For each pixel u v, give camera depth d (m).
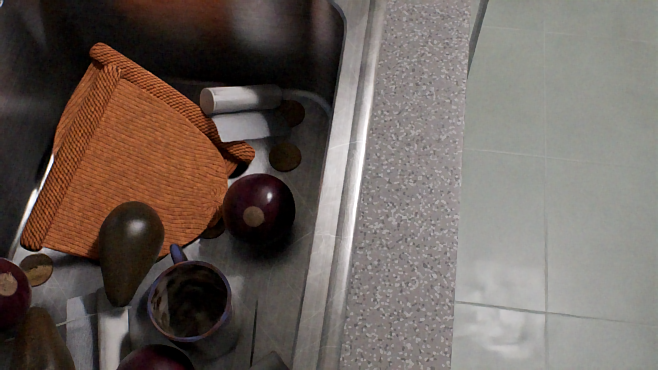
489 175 1.636
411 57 0.684
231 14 0.765
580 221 1.579
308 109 0.858
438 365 0.542
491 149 1.670
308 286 0.571
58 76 0.839
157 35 0.813
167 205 0.766
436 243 0.591
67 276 0.757
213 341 0.657
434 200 0.610
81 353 0.707
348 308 0.564
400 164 0.627
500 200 1.605
